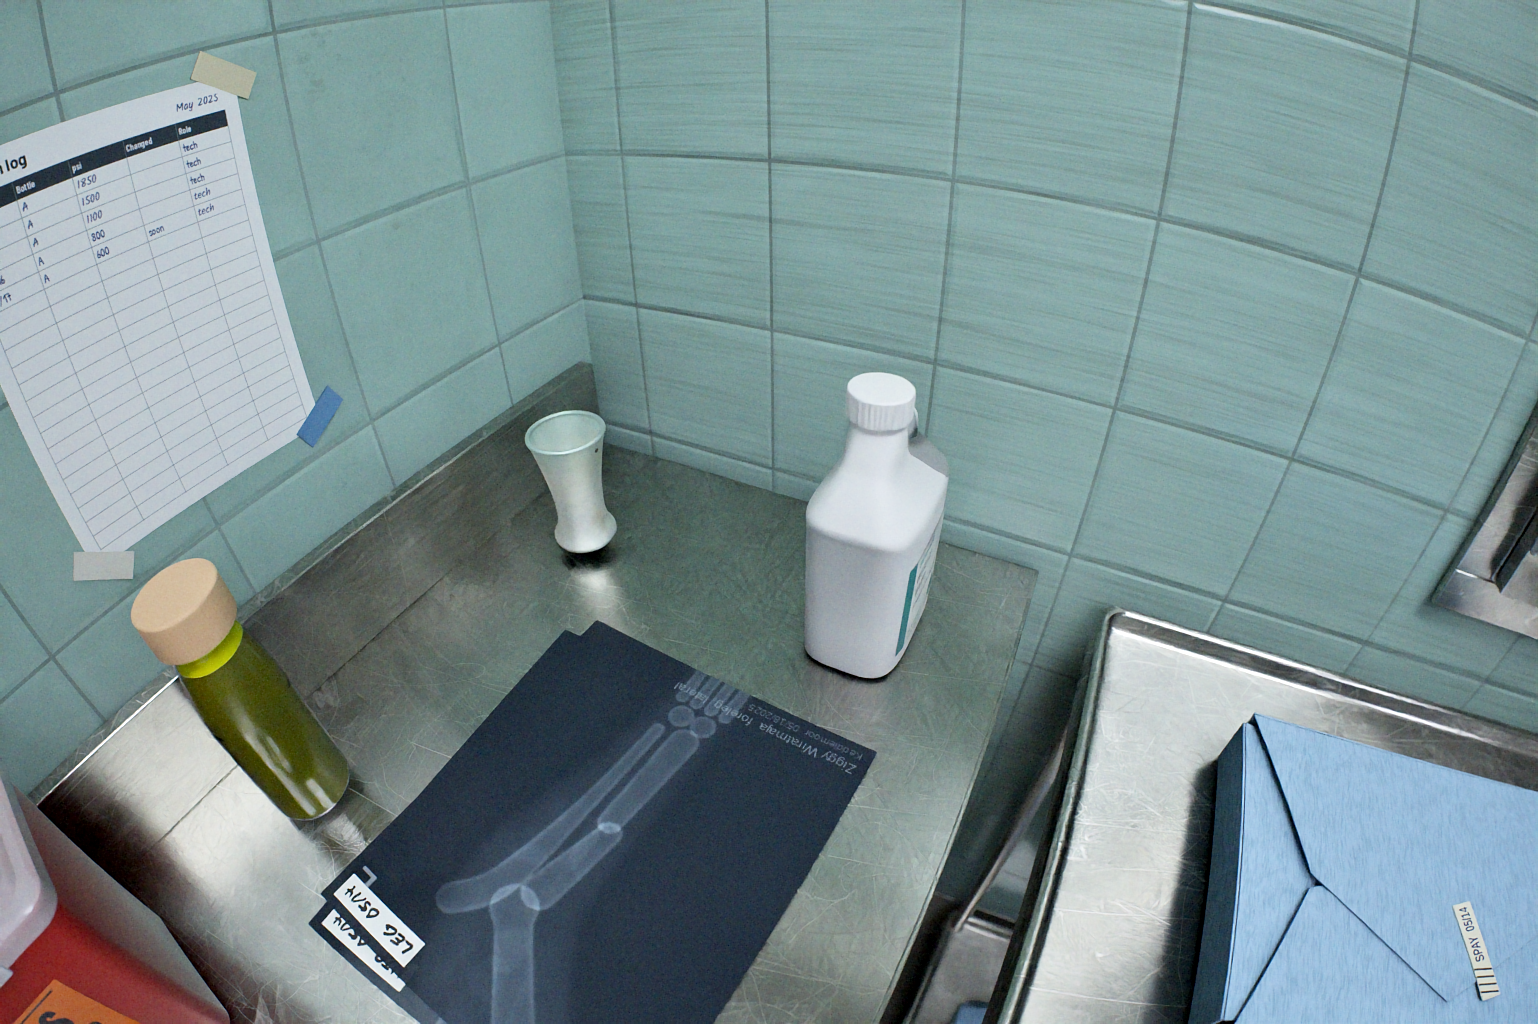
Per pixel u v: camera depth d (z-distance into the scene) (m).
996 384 0.542
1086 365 0.494
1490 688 0.411
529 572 0.610
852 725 0.475
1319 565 0.466
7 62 0.191
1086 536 0.573
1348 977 0.253
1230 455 0.468
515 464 0.657
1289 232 0.364
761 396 0.666
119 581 0.341
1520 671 0.386
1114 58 0.366
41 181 0.236
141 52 0.260
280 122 0.363
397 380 0.525
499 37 0.497
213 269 0.356
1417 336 0.343
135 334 0.319
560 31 0.540
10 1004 0.146
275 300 0.405
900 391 0.403
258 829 0.389
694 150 0.553
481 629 0.554
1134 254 0.432
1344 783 0.353
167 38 0.271
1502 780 0.361
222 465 0.399
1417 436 0.374
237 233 0.363
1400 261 0.328
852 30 0.438
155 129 0.288
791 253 0.567
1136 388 0.483
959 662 0.516
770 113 0.504
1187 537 0.522
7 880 0.165
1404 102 0.276
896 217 0.506
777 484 0.718
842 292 0.565
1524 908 0.237
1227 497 0.485
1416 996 0.228
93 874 0.256
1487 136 0.251
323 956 0.324
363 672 0.512
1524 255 0.269
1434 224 0.302
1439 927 0.254
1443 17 0.232
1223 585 0.525
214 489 0.397
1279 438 0.439
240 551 0.427
